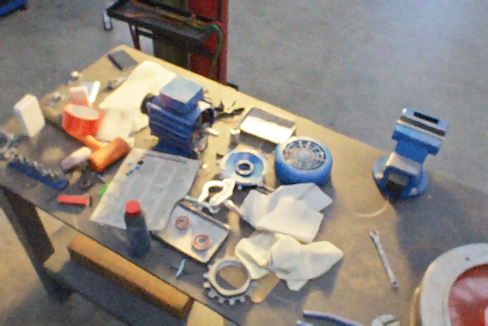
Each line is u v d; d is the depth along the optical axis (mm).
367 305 1065
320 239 1185
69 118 1328
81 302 1927
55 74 2991
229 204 1205
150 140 1400
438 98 3050
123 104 1509
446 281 1012
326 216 1237
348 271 1124
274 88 3023
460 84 3175
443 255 1059
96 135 1385
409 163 1215
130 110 1448
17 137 1367
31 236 1576
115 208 1212
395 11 3852
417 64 3317
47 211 1197
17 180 1263
